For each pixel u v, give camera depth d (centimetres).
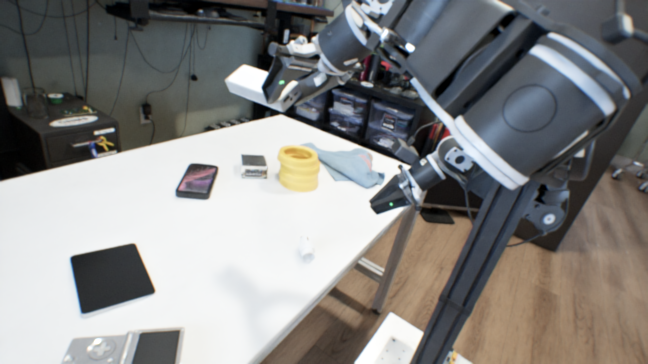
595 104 18.4
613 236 277.9
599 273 227.6
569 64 18.2
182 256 72.5
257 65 292.7
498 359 153.5
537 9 21.1
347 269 85.4
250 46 285.6
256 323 61.3
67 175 91.0
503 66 22.7
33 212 76.3
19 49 166.1
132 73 214.9
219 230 82.1
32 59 171.7
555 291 202.8
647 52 184.2
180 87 246.7
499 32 23.8
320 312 159.1
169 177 99.0
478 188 67.1
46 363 49.4
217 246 77.1
